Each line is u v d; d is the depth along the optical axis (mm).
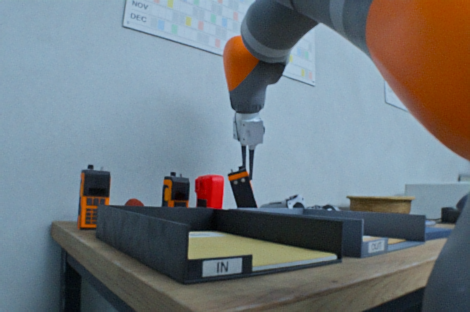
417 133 2048
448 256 278
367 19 358
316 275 402
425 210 1640
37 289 793
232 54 913
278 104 1338
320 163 1455
